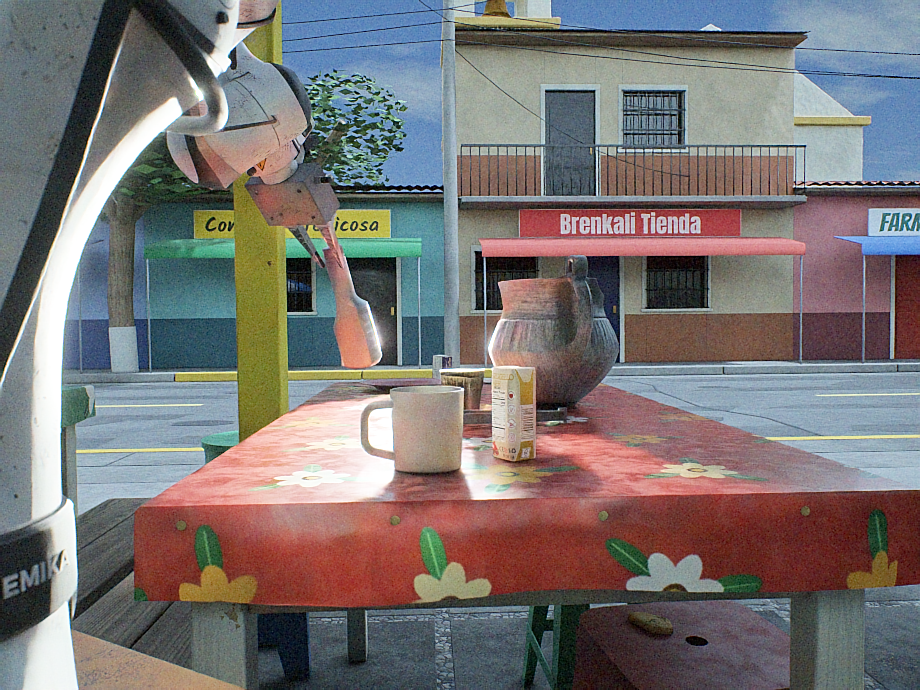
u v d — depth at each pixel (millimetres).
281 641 1756
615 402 1351
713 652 958
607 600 667
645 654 954
